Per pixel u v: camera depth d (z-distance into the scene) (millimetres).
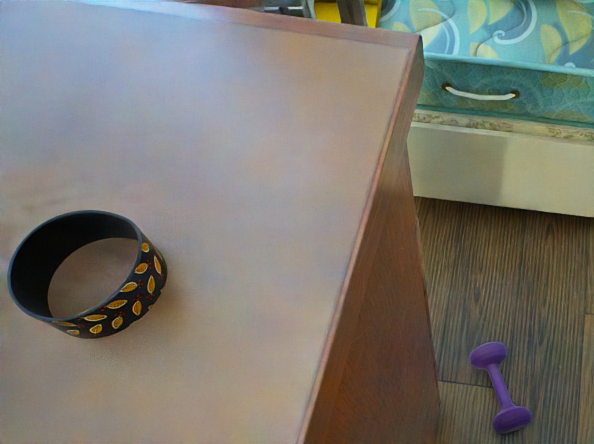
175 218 295
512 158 1268
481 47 1057
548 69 1040
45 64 332
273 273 284
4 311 279
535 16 1076
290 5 500
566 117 1154
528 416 1260
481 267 1480
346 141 310
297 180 302
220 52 333
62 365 269
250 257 287
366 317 381
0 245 292
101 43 337
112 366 269
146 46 335
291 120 315
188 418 260
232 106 319
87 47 336
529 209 1482
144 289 266
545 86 1081
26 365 270
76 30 341
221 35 337
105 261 288
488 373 1334
